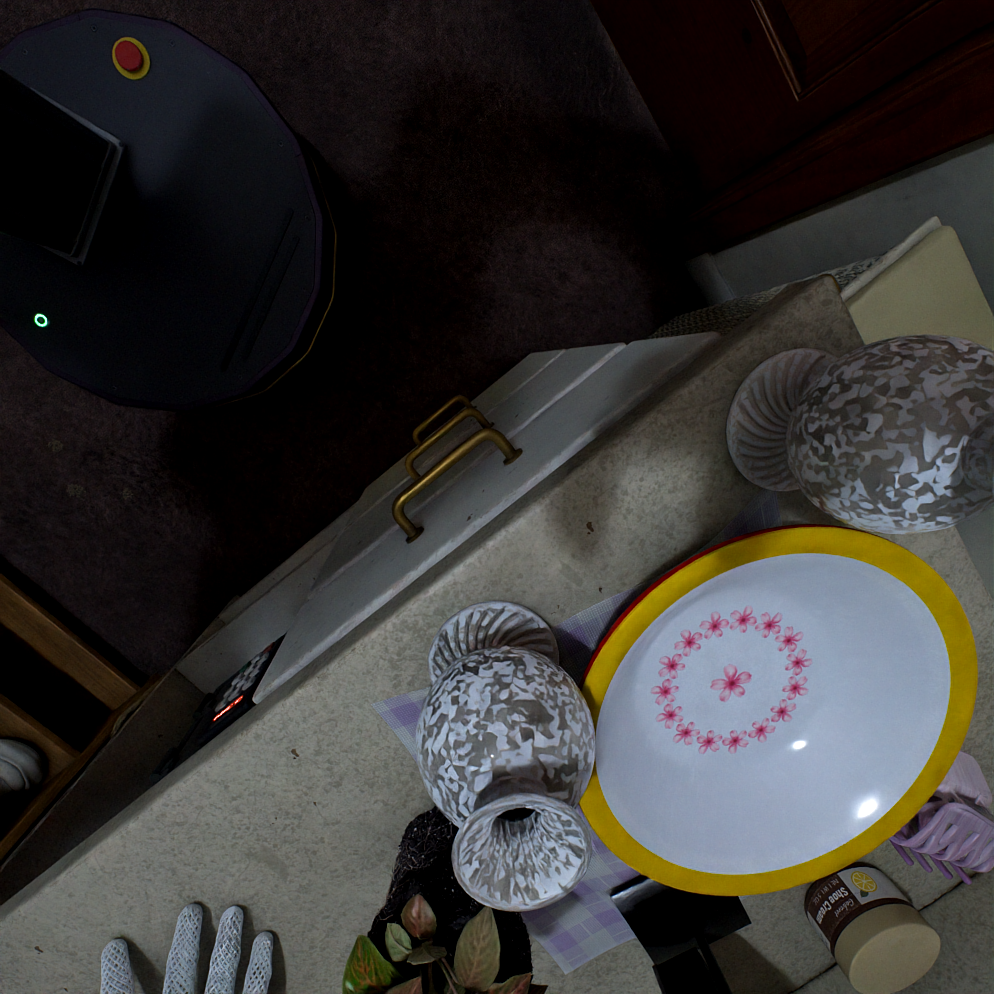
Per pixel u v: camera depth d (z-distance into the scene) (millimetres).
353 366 1058
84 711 1121
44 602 1124
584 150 994
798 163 677
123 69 683
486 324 1062
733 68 755
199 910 313
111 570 1120
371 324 1040
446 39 926
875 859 367
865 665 290
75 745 1093
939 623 255
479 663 217
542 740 193
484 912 204
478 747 192
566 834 174
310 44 908
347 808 310
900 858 369
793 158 686
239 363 795
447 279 1032
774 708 309
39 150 598
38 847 562
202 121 708
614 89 972
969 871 380
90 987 328
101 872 305
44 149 604
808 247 771
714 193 975
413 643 285
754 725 311
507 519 281
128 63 676
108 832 308
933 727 275
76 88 685
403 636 284
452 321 1054
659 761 305
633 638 241
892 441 180
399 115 949
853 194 652
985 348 183
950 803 310
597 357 496
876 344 199
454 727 199
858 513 200
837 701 304
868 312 540
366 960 233
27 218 627
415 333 1053
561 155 993
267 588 1048
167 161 717
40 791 905
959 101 480
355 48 916
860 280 554
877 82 603
